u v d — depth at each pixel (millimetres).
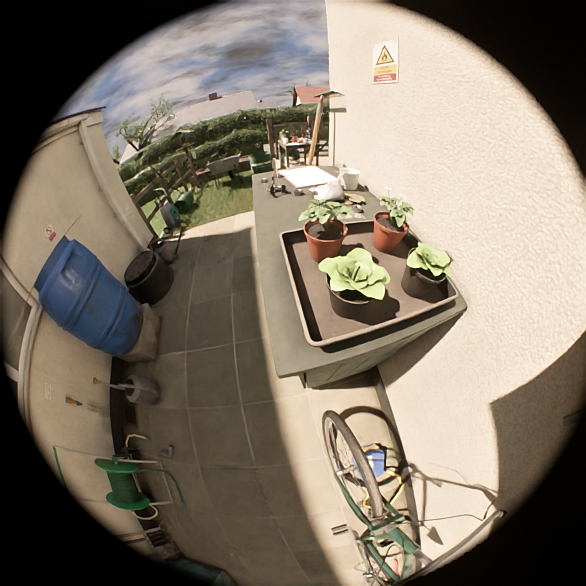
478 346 291
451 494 192
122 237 1301
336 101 524
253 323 1332
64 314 346
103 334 642
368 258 266
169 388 1017
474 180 203
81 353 587
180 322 1347
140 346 971
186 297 1497
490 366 244
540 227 84
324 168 819
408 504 436
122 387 725
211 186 3184
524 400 112
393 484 595
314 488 653
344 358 283
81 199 552
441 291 340
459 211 283
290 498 607
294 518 496
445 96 120
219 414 945
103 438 428
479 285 279
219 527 362
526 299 148
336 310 307
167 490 483
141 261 1321
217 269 1673
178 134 1853
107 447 408
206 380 1078
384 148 441
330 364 282
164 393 988
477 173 186
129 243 1439
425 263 281
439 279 285
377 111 359
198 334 1284
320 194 563
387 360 825
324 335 304
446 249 365
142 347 999
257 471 728
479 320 288
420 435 522
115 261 1196
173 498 446
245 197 2552
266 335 1275
